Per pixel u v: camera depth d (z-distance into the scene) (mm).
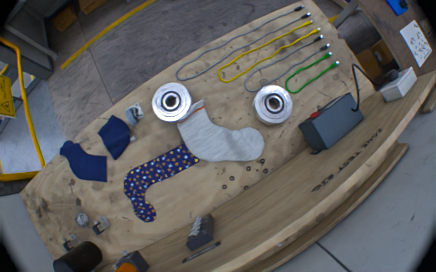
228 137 626
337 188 283
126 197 636
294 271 500
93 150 645
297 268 505
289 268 529
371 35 1571
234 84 658
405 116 290
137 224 630
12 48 936
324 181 336
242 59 663
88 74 1541
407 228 317
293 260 556
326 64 663
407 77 370
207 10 1572
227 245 336
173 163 640
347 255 415
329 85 658
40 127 1515
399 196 440
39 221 625
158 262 419
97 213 632
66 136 1510
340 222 574
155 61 1544
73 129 1513
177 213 633
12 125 1518
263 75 659
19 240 515
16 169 1489
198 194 637
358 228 479
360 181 638
